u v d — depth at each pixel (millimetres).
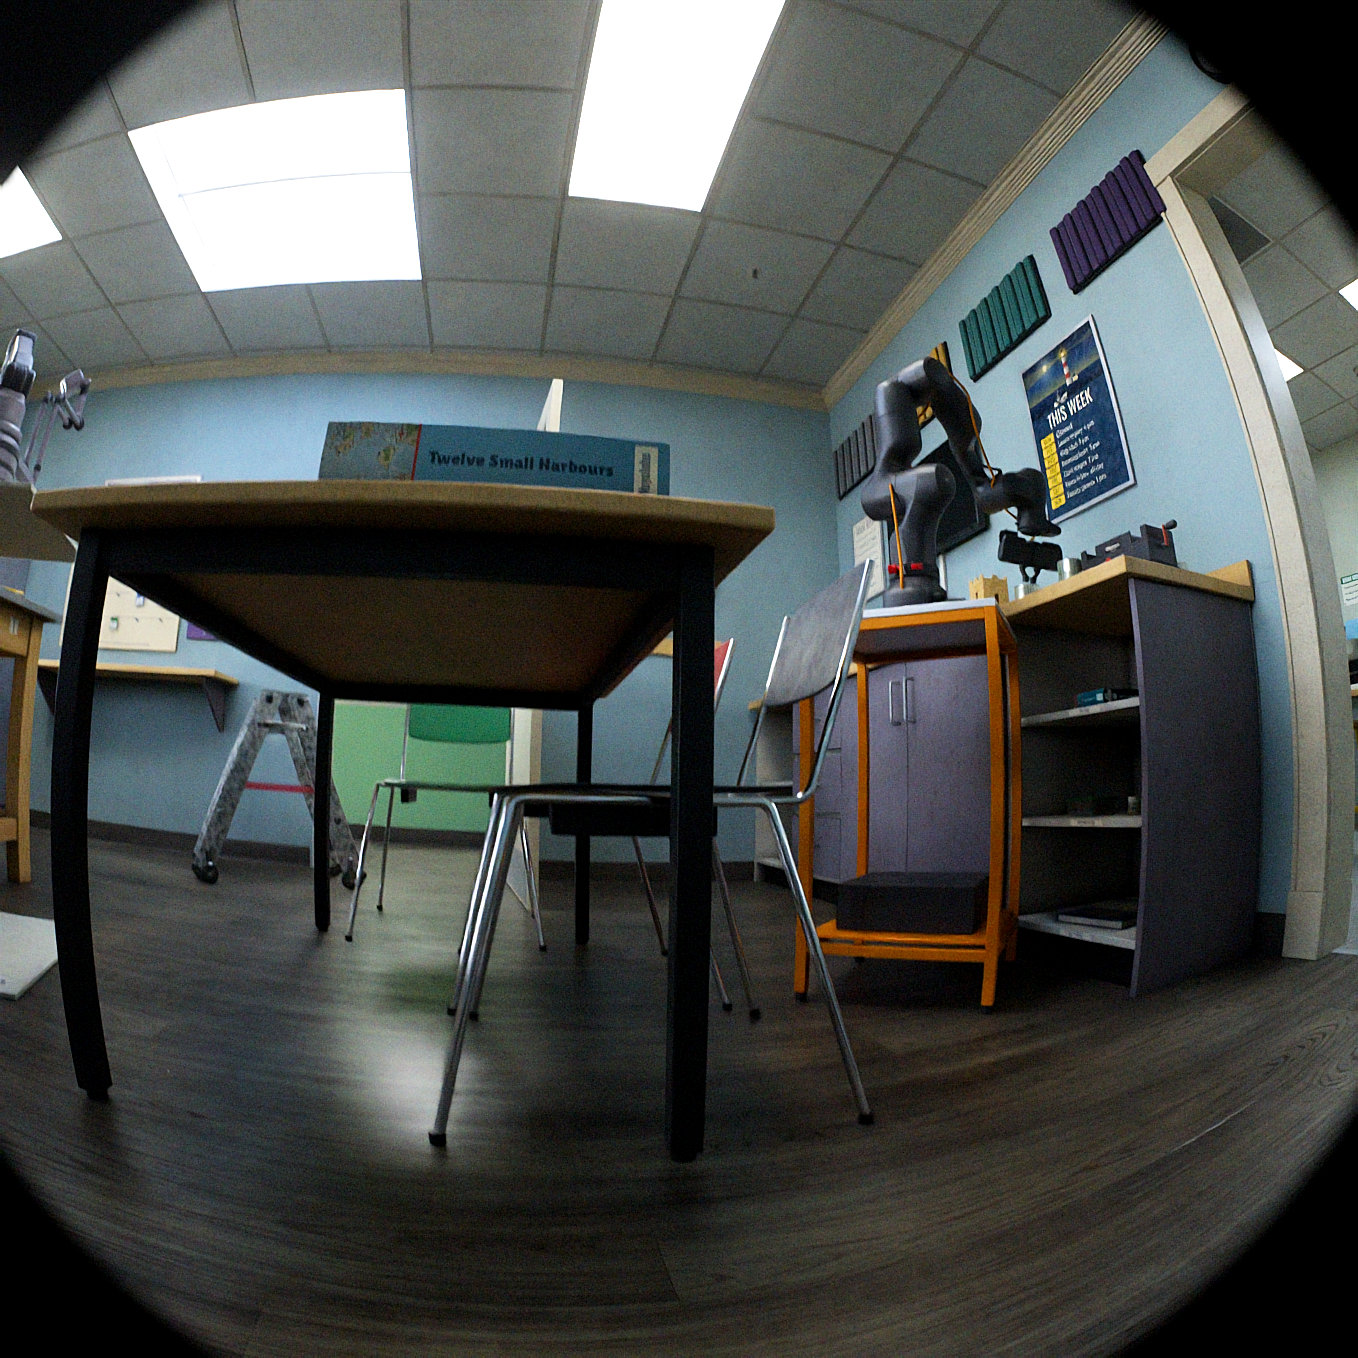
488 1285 448
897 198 2413
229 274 2801
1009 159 2055
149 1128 568
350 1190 572
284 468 3478
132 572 719
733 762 3725
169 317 2901
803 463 4067
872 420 3526
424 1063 989
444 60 1717
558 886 3273
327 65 1623
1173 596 1309
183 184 2169
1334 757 1111
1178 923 1199
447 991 1419
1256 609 1365
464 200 2486
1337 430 3234
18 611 1628
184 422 3384
